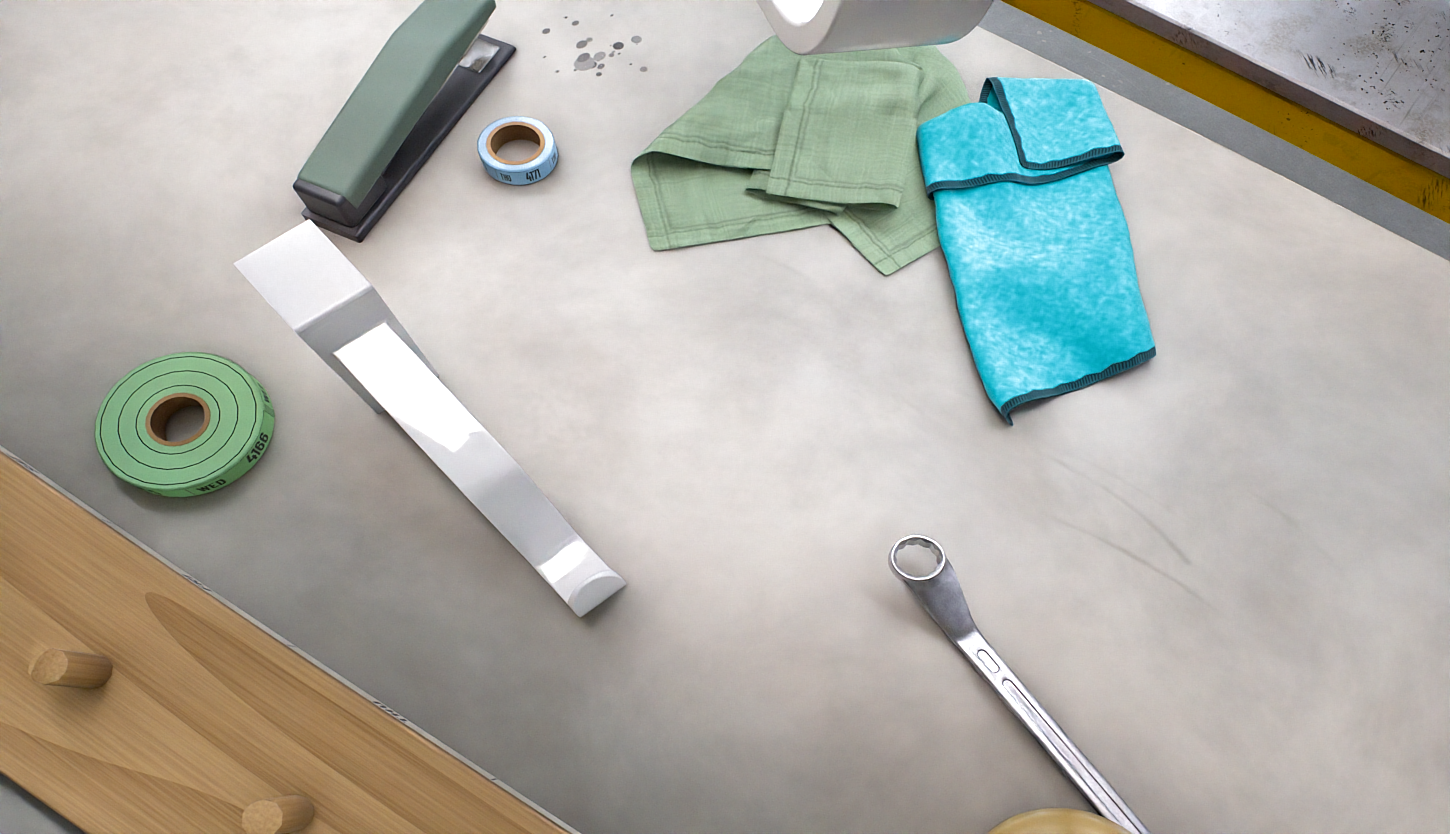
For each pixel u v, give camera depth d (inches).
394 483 18.95
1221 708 18.07
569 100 21.91
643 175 21.28
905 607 18.49
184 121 21.45
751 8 22.90
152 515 18.60
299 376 19.59
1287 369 20.33
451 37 19.98
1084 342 20.08
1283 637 18.53
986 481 19.34
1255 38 22.65
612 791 17.28
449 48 19.99
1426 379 20.37
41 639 17.18
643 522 18.85
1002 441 19.62
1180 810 17.47
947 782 17.51
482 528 18.72
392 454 19.13
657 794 17.29
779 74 21.42
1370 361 20.46
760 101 21.25
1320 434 19.89
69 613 17.34
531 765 17.38
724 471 19.23
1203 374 20.23
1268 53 22.52
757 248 20.86
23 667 17.01
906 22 6.20
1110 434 19.74
